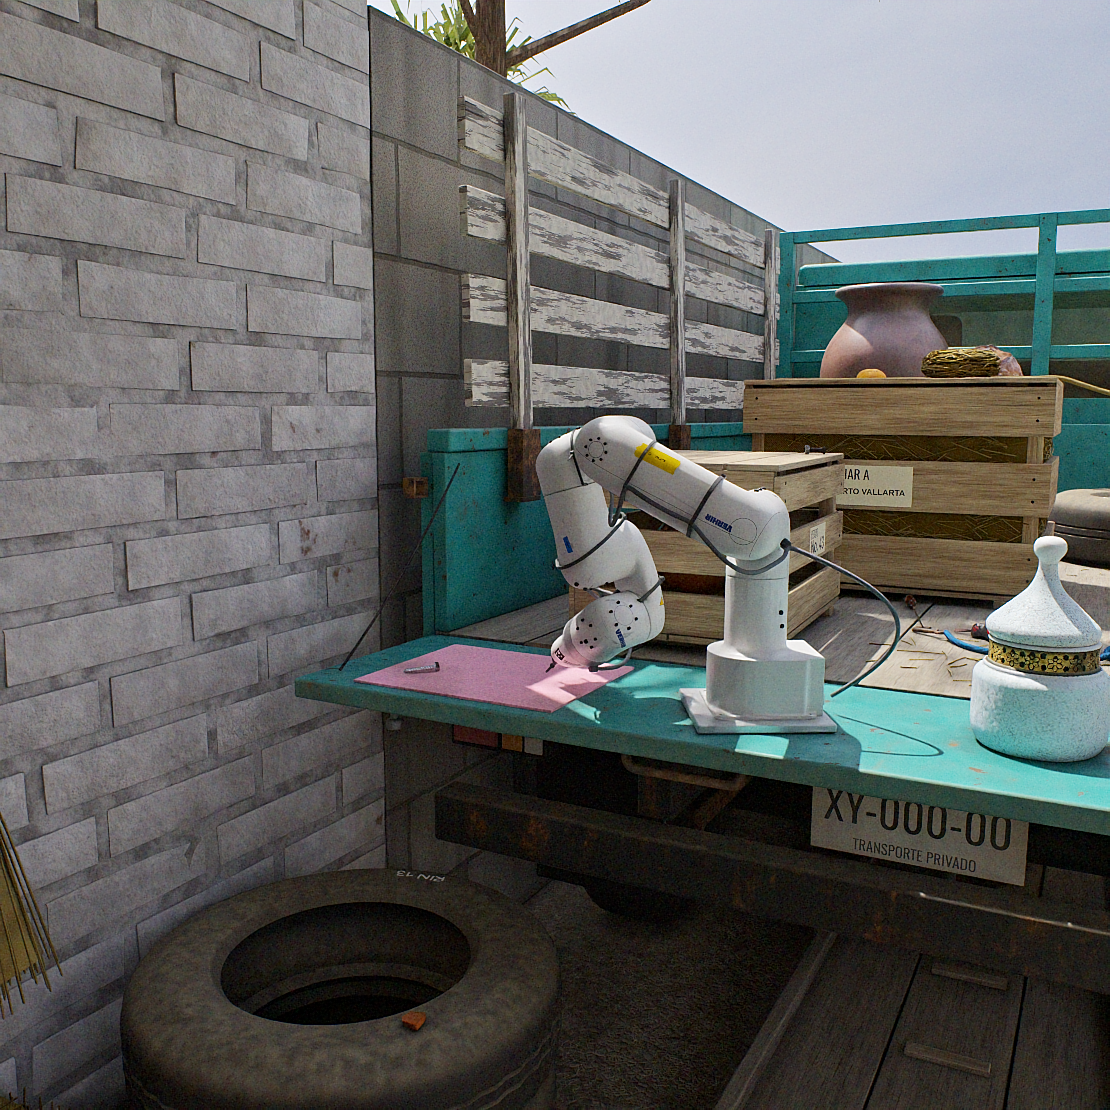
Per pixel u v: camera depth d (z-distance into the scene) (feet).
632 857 5.355
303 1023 5.415
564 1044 6.400
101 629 4.582
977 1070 5.615
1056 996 6.386
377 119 5.997
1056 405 6.600
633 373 8.004
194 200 4.884
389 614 6.428
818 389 7.097
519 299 6.291
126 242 4.552
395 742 6.573
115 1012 4.782
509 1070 3.985
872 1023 6.117
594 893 7.486
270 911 4.884
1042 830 6.710
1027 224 10.298
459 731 6.005
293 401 5.571
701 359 10.883
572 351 8.324
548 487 4.477
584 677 4.997
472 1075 3.837
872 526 7.084
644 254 8.085
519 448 6.365
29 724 4.299
